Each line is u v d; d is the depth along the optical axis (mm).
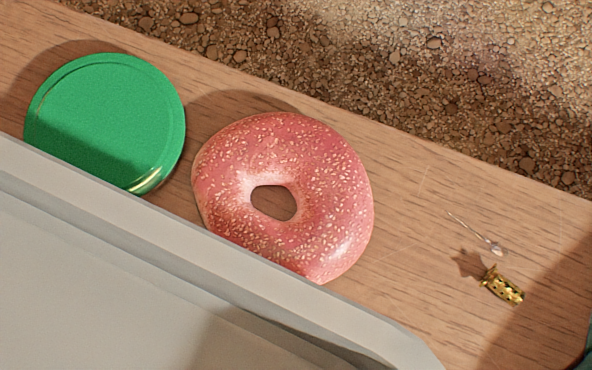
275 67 1205
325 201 333
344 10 1229
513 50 1210
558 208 359
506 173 364
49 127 356
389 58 1208
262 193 362
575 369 325
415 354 271
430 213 359
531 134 1174
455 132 1175
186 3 1234
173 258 288
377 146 367
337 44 1214
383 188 362
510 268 352
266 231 333
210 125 371
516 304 339
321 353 332
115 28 384
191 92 375
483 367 341
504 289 339
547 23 1221
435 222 358
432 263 353
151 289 346
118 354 339
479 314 347
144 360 338
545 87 1193
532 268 352
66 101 359
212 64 379
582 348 342
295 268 328
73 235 348
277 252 329
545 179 1155
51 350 339
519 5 1230
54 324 342
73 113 358
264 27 1223
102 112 358
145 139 354
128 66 364
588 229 356
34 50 381
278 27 1222
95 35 383
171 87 363
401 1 1233
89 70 363
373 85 1196
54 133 355
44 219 350
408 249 354
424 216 358
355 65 1205
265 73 1202
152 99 359
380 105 1187
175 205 360
